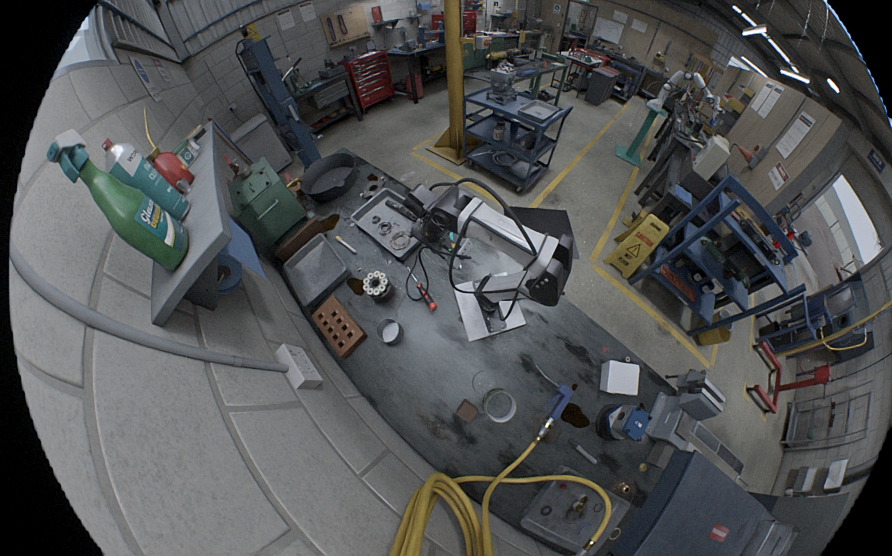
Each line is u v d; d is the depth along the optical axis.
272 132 2.143
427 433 0.595
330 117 2.901
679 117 1.859
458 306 0.781
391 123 2.999
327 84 2.262
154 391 0.099
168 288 0.165
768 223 0.712
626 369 0.601
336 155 1.089
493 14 3.509
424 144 2.675
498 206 2.160
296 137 1.333
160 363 0.129
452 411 0.627
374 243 0.903
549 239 0.367
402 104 3.332
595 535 0.266
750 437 0.919
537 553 0.357
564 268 0.405
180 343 0.174
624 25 3.180
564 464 0.536
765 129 0.714
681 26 2.152
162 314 0.156
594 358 0.687
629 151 2.617
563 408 0.595
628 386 0.576
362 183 1.077
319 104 2.405
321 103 2.417
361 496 0.268
